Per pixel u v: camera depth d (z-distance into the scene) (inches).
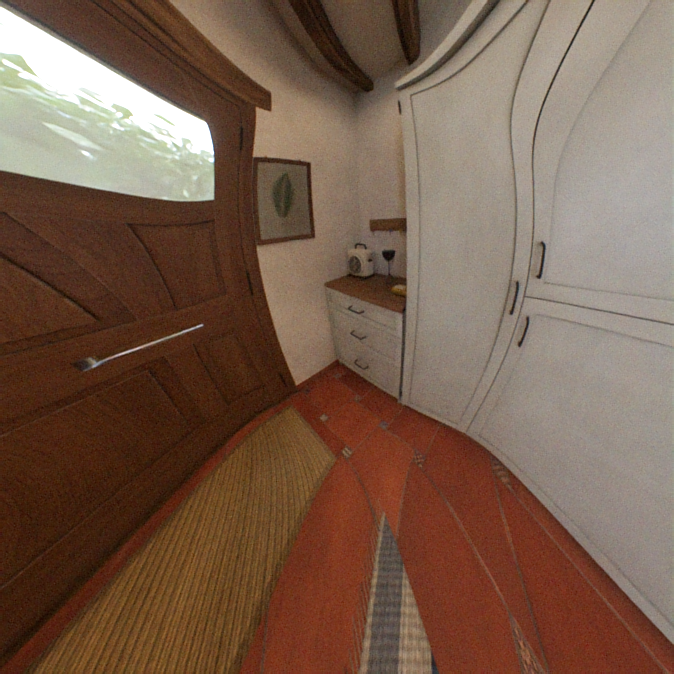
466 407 28.03
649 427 14.43
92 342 18.55
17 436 18.12
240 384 32.62
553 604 19.50
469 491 23.31
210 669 18.34
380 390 48.98
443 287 27.83
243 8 25.11
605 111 11.81
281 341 42.89
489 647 18.01
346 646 17.89
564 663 18.17
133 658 19.54
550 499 21.36
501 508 22.57
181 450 25.62
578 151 12.59
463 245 24.26
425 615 18.44
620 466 16.29
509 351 21.29
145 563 22.67
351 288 46.61
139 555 23.19
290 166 38.49
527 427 20.55
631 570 18.73
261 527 22.04
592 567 21.18
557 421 18.11
